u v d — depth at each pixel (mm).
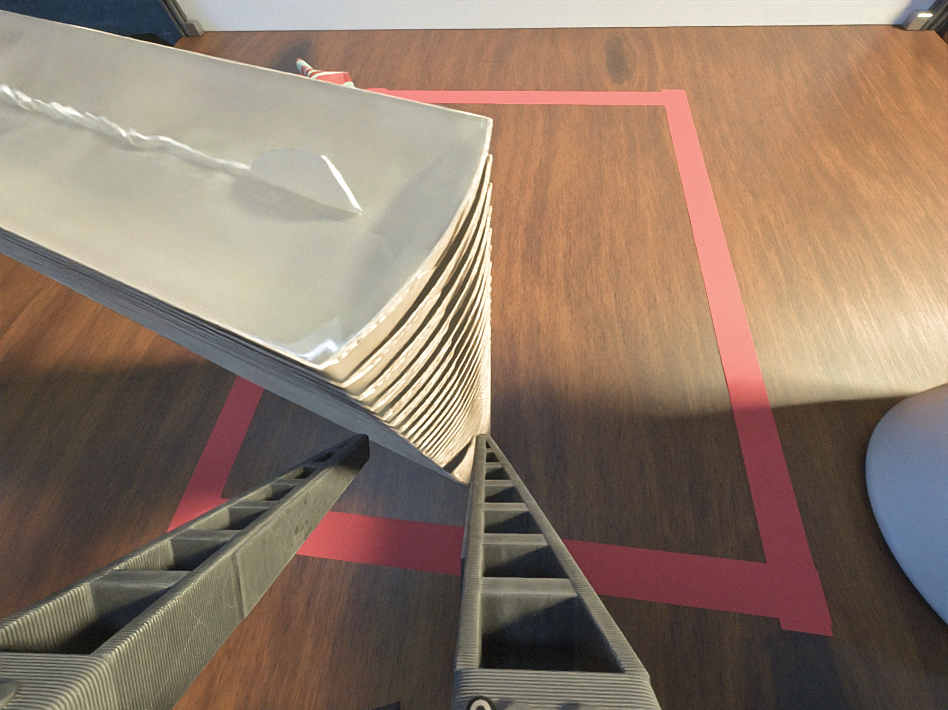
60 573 248
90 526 261
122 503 267
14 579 248
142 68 59
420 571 238
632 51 516
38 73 63
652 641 215
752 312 313
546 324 318
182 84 58
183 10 588
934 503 198
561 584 55
